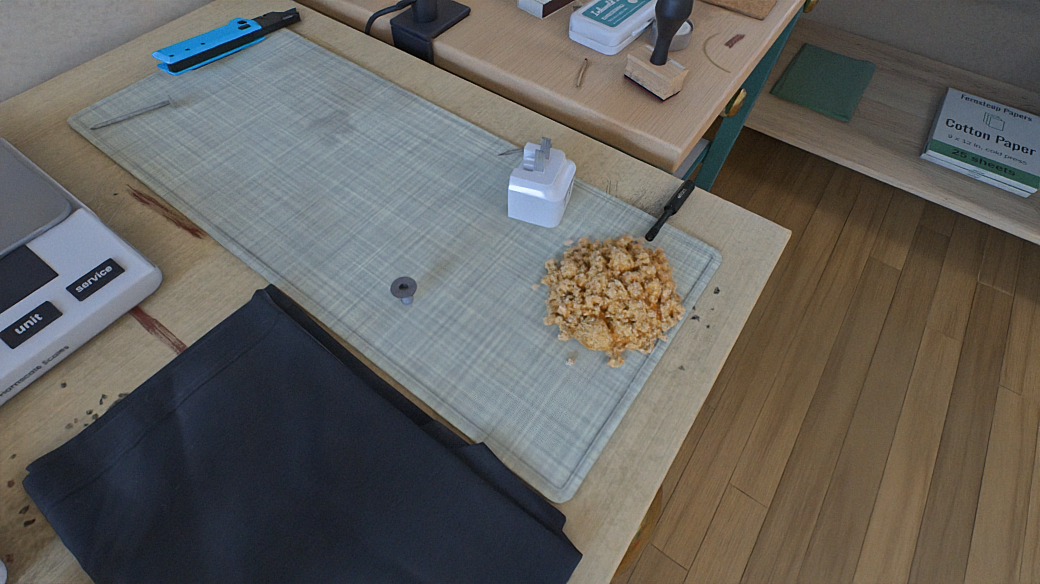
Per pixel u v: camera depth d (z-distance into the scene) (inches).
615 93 16.65
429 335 11.35
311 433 9.83
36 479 9.21
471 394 10.57
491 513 9.06
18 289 10.78
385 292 11.99
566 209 13.55
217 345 11.07
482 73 17.98
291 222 13.19
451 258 12.58
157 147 14.75
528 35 18.56
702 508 36.87
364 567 8.56
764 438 39.83
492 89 18.24
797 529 36.15
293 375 10.58
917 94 51.58
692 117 15.99
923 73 53.67
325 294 11.94
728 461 38.79
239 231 13.00
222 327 11.38
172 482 9.34
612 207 13.61
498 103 16.28
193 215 13.29
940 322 46.02
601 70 17.37
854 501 37.25
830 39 57.21
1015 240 51.63
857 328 45.56
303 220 13.23
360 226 13.14
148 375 10.86
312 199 13.66
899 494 37.57
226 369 10.67
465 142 15.03
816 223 52.63
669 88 15.84
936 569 34.82
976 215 42.66
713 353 11.30
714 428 40.23
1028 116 48.01
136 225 13.22
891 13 56.04
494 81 17.89
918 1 53.97
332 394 10.34
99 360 11.04
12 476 9.66
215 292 12.07
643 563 34.83
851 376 42.90
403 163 14.49
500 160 14.60
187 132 15.14
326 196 13.72
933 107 50.39
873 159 45.98
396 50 17.92
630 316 11.08
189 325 11.56
